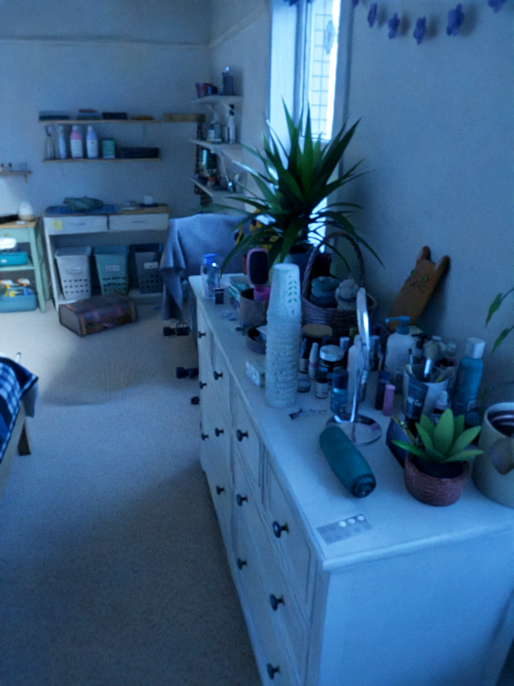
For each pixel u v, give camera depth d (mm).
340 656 951
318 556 809
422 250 1451
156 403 3078
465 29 1205
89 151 4296
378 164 1693
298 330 1148
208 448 2285
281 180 1793
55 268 4485
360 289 1001
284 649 1199
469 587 981
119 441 2710
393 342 1234
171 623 1726
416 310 1411
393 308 1495
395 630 975
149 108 4402
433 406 1141
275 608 1154
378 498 925
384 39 1573
